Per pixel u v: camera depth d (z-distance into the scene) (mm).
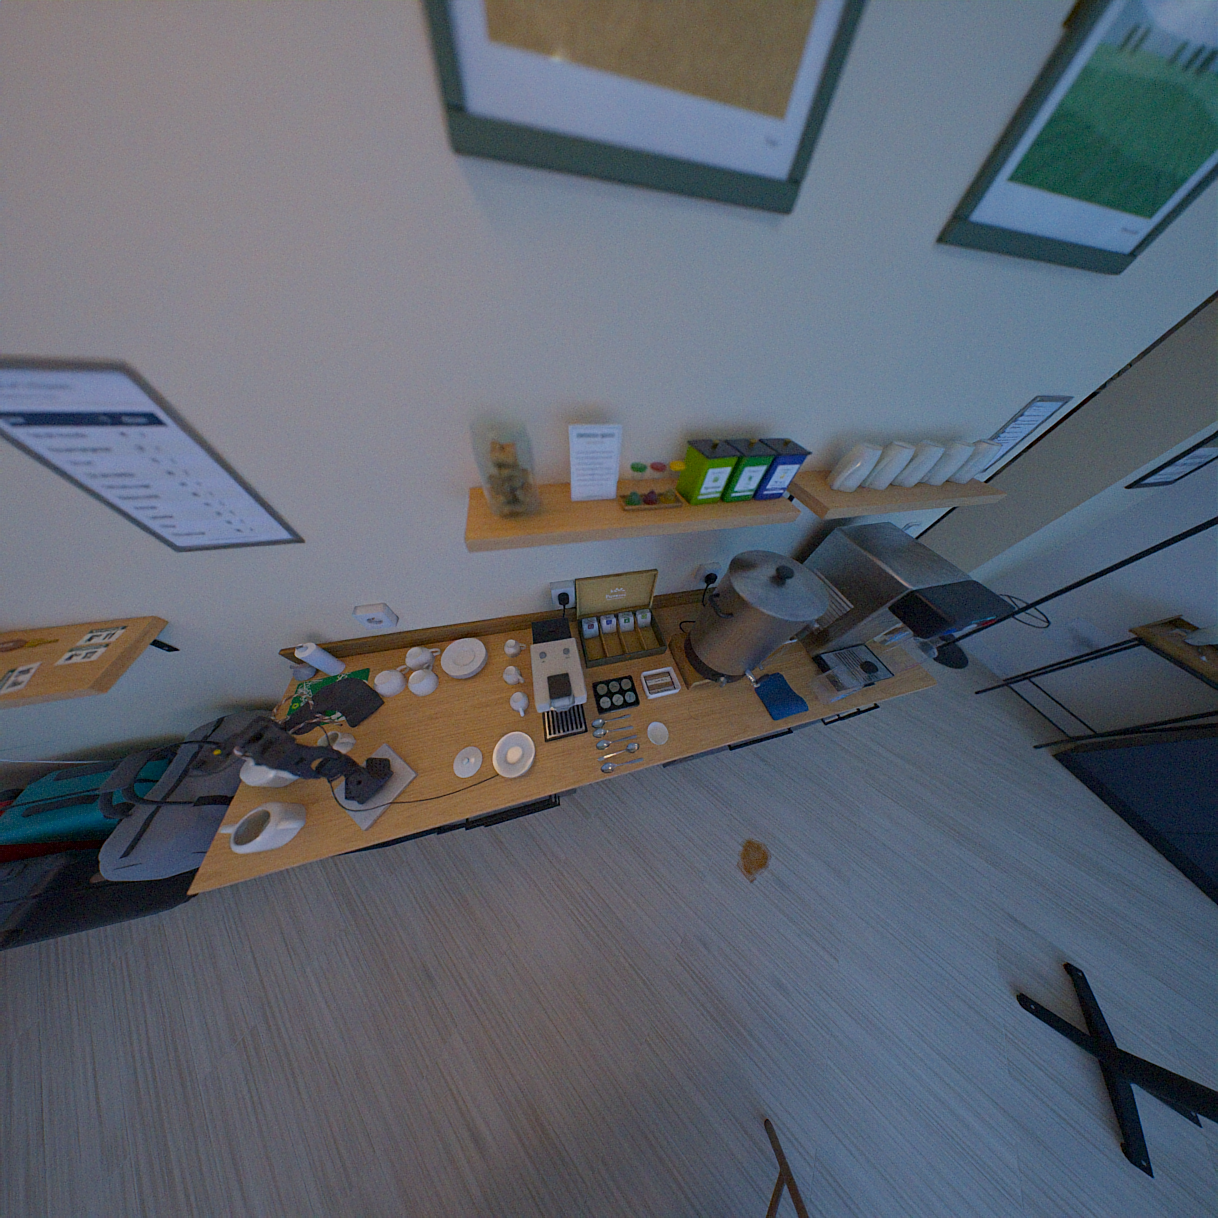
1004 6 332
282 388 440
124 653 636
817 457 795
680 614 1203
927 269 514
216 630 776
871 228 454
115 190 297
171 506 523
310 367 430
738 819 1480
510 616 1035
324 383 447
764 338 539
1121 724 1735
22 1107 876
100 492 484
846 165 398
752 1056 1027
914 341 609
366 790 679
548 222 377
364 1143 879
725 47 307
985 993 1162
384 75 284
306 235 343
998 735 1878
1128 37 363
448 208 351
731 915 1253
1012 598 2075
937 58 349
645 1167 886
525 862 1316
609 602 1075
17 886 825
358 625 891
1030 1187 909
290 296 375
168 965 1062
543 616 1056
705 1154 906
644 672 973
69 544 537
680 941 1193
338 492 575
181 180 301
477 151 316
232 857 643
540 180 351
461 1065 975
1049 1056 1073
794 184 389
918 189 433
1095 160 445
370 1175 849
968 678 2152
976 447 798
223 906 1164
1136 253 558
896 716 1912
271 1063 952
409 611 895
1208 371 1131
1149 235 542
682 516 617
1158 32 365
